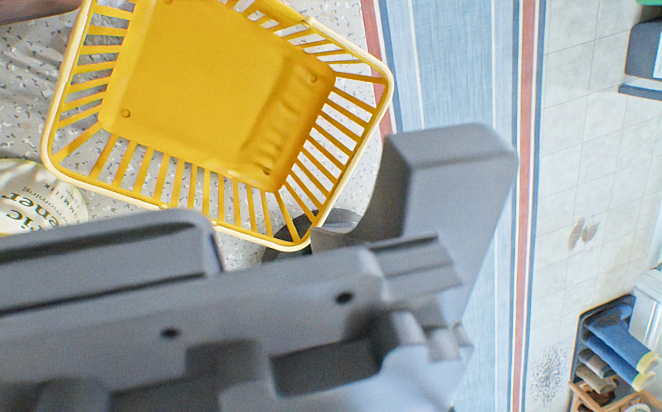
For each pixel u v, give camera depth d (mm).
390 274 53
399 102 1318
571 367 2378
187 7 267
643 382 2031
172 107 291
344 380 51
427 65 1291
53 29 254
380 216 78
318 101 318
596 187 1775
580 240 1902
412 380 55
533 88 1447
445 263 54
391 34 1214
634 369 2014
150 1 258
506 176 66
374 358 53
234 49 287
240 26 280
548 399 2477
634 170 1800
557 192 1718
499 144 64
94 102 278
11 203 227
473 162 63
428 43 1260
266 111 313
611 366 2105
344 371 52
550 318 2107
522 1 1290
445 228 72
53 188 267
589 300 2141
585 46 1439
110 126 280
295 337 51
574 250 1921
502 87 1408
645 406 2304
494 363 2130
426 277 53
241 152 321
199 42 278
